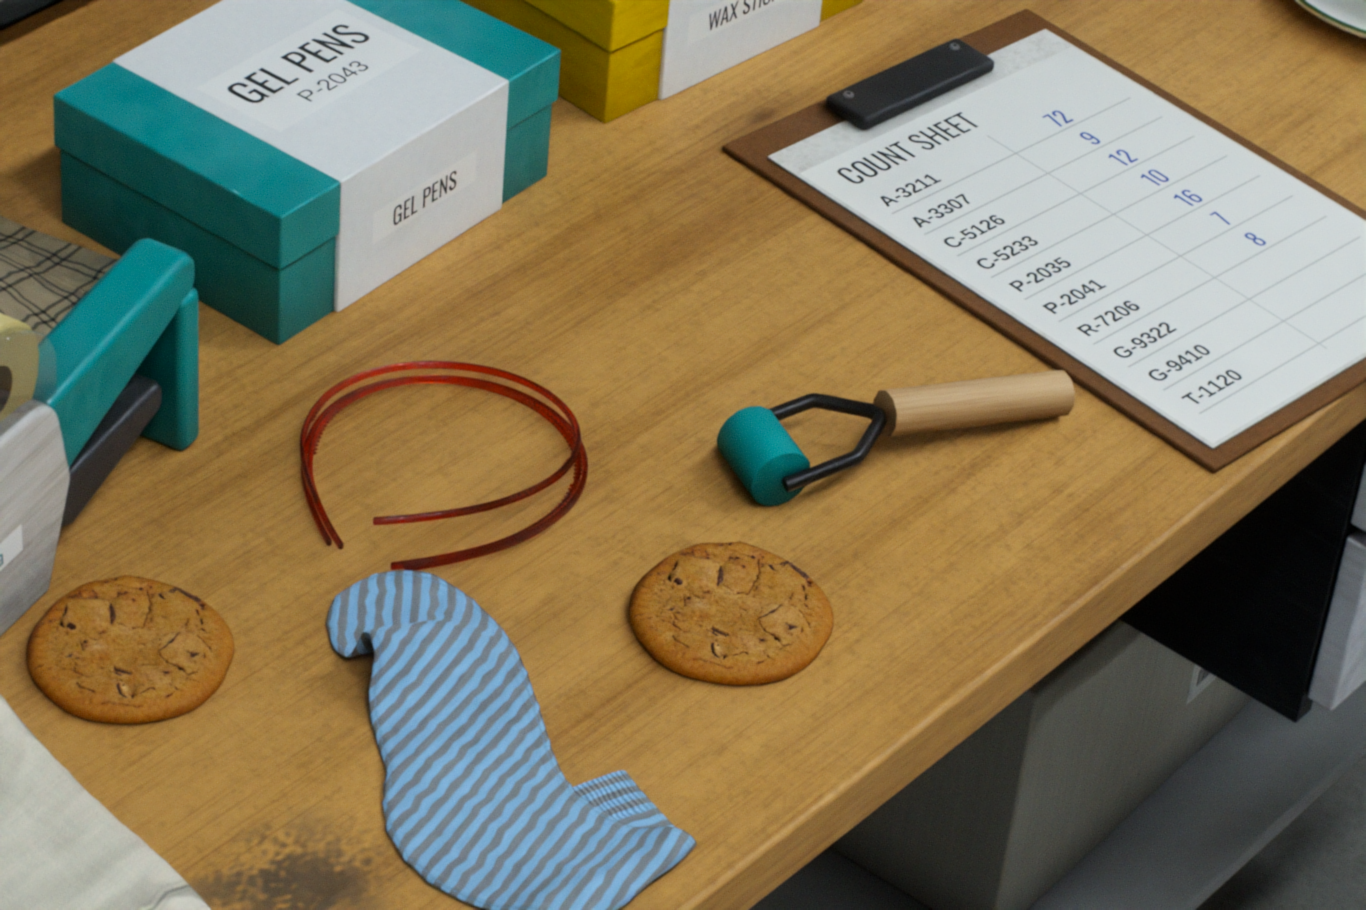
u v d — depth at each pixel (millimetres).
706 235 1778
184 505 1587
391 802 1448
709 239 1776
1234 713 2535
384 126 1697
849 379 1695
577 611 1552
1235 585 1964
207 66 1727
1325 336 1742
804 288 1749
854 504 1623
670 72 1863
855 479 1637
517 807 1448
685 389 1680
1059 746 2281
